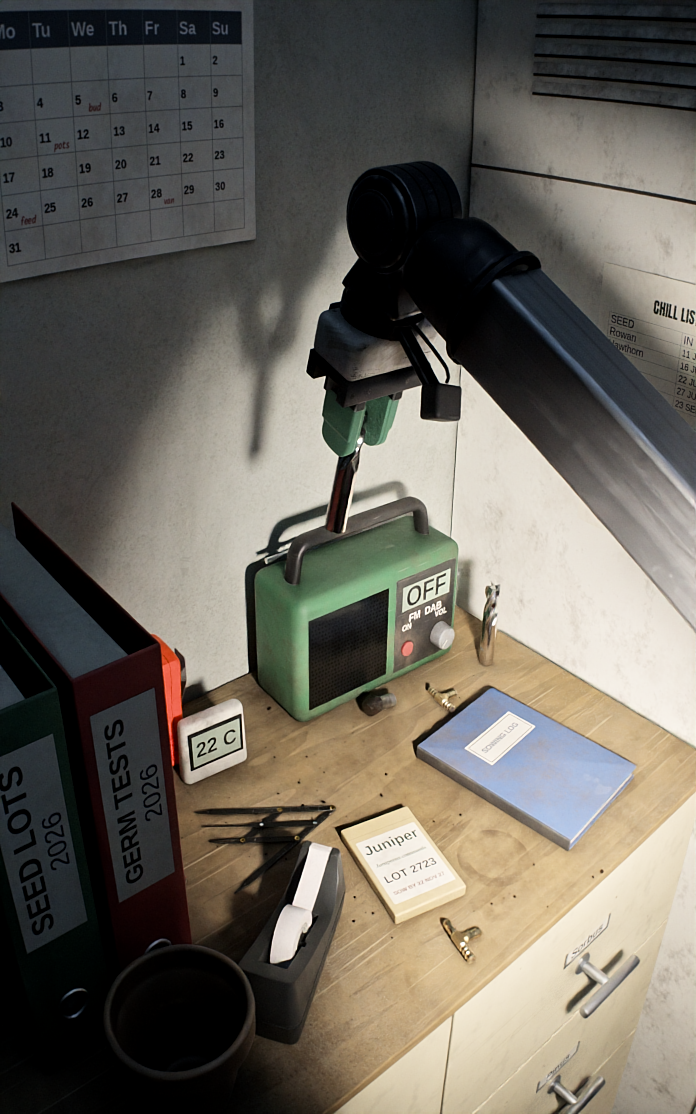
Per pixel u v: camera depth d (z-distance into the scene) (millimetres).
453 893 851
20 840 591
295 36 913
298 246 1011
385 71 1007
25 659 612
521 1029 900
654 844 977
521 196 1092
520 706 1094
